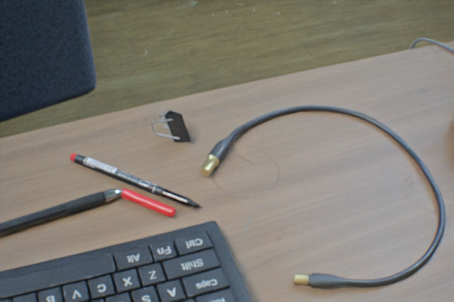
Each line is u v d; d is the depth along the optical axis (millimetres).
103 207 478
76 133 540
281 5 2141
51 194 485
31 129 1606
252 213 481
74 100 1703
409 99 598
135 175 505
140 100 1714
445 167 529
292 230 470
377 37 2020
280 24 2045
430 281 438
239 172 513
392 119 574
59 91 833
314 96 594
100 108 1682
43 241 450
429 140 554
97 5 2094
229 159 524
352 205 491
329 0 2188
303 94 595
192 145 535
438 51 667
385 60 647
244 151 532
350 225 476
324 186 506
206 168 499
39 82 807
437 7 2207
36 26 754
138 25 2004
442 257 455
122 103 1702
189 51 1902
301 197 496
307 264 446
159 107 571
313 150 537
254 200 491
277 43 1958
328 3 2171
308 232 469
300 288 431
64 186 492
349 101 591
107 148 527
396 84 616
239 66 1854
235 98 586
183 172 510
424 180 516
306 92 598
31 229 457
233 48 1925
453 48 674
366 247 460
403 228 475
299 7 2137
